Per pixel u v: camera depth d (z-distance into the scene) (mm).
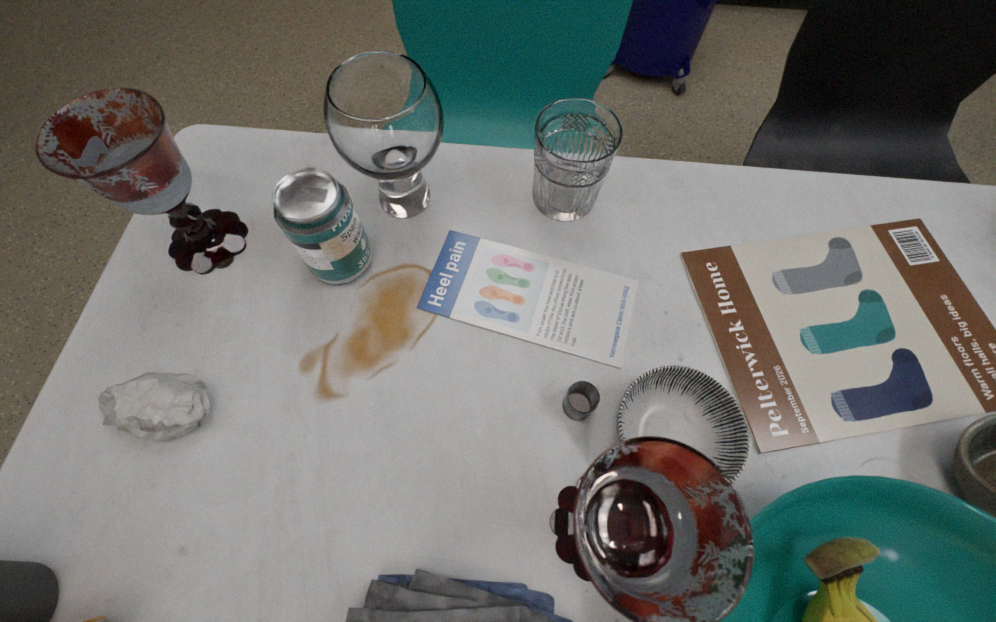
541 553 383
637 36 1522
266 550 382
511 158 563
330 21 1819
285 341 461
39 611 348
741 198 540
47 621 357
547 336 461
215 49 1745
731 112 1622
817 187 547
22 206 1432
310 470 409
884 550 359
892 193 544
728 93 1662
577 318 470
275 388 440
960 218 529
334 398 437
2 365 1214
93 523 390
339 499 399
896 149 948
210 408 417
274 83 1670
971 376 444
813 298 479
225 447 417
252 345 459
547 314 472
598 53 840
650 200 538
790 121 930
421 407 433
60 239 1382
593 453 417
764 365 448
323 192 399
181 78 1678
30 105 1616
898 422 425
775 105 906
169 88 1655
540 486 405
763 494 403
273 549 383
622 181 549
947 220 528
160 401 394
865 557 307
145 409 391
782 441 417
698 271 492
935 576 350
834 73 862
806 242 508
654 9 1427
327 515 394
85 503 397
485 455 415
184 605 366
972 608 340
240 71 1695
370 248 487
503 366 451
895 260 499
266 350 456
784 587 362
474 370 449
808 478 409
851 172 941
